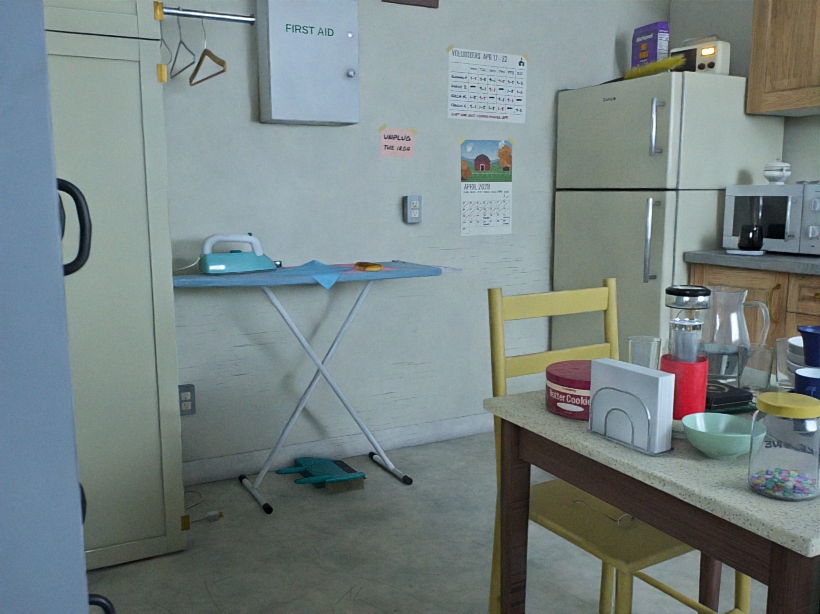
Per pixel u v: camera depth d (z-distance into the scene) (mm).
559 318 3663
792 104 2944
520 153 3535
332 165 3105
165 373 2337
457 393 3554
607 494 1282
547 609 2112
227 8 2824
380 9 3110
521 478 1519
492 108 3427
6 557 451
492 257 3541
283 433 2939
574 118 3458
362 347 3285
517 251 3604
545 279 3707
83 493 1140
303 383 3178
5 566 451
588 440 1274
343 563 2374
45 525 459
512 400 1518
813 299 2644
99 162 2173
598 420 1300
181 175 2829
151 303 2296
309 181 3068
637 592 2200
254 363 3064
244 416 3075
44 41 423
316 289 3147
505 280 3595
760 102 3067
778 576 984
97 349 2241
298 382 3166
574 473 1355
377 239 3248
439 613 2092
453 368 3524
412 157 3271
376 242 3247
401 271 2859
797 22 2901
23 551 455
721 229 3180
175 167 2814
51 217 437
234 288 2983
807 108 2927
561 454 1384
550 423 1368
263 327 3061
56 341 447
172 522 2412
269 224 3014
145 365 2313
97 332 2234
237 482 3036
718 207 3153
